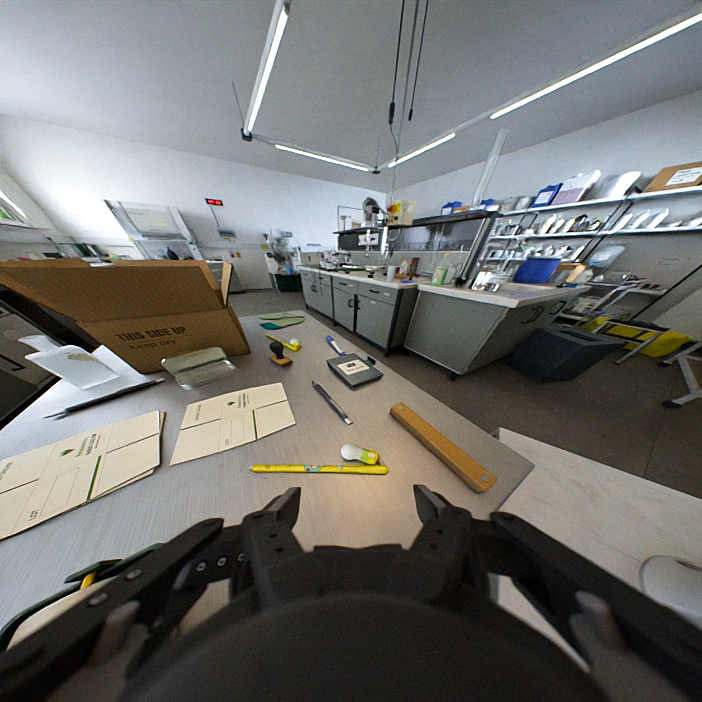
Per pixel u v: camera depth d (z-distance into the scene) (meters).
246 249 4.536
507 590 0.194
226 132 2.695
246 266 4.760
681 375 1.694
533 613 0.182
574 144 2.552
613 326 2.212
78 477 0.202
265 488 0.199
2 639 0.105
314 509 0.184
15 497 0.185
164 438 0.250
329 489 0.199
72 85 1.971
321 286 2.525
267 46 1.209
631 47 1.159
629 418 1.222
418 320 1.584
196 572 0.066
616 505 0.263
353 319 2.067
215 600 0.135
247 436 0.253
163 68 1.766
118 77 1.868
